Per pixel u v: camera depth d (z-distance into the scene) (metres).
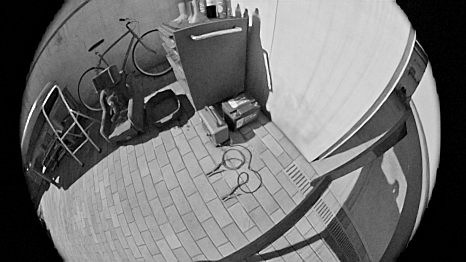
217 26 0.574
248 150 0.963
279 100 0.896
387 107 1.294
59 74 0.527
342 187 0.742
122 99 0.995
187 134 1.058
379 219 0.444
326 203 0.698
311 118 0.703
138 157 0.943
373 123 1.076
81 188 0.692
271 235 0.475
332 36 0.334
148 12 1.045
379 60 0.197
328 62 0.431
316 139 0.733
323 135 0.666
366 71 0.280
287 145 0.980
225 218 0.713
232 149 0.973
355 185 0.725
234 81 0.993
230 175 0.872
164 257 0.524
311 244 0.548
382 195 0.575
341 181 0.771
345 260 0.357
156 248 0.557
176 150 0.980
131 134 0.972
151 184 0.825
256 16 0.607
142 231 0.615
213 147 0.990
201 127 1.092
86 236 0.391
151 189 0.804
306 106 0.698
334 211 0.652
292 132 0.931
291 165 0.887
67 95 0.775
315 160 0.895
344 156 0.886
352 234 0.490
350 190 0.713
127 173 0.859
